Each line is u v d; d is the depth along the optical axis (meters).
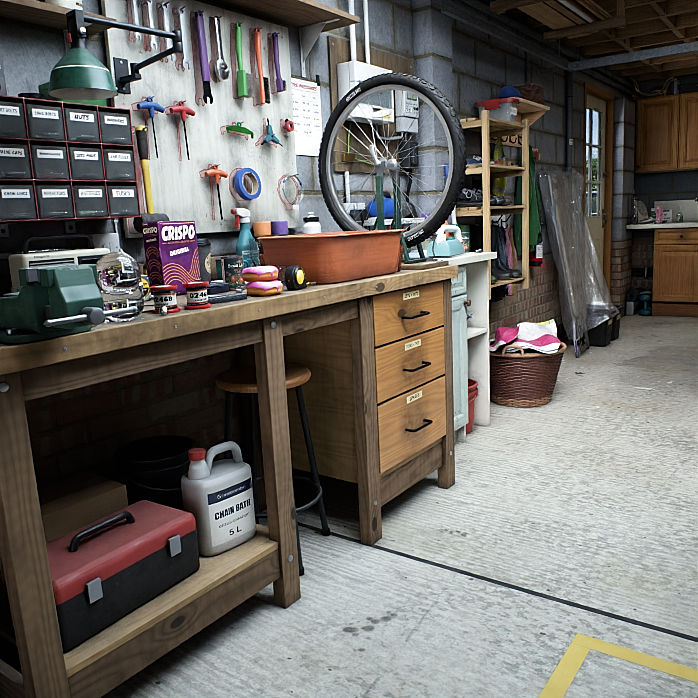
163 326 1.453
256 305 1.683
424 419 2.476
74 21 1.506
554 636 1.719
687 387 3.986
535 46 4.052
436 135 3.383
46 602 1.299
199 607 1.647
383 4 3.104
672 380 4.162
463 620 1.811
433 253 2.950
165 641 1.565
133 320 1.440
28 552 1.262
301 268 1.909
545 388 3.728
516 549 2.179
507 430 3.375
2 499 1.215
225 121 2.317
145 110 2.048
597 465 2.853
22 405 1.233
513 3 3.398
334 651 1.707
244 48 2.362
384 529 2.370
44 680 1.306
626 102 6.267
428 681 1.577
